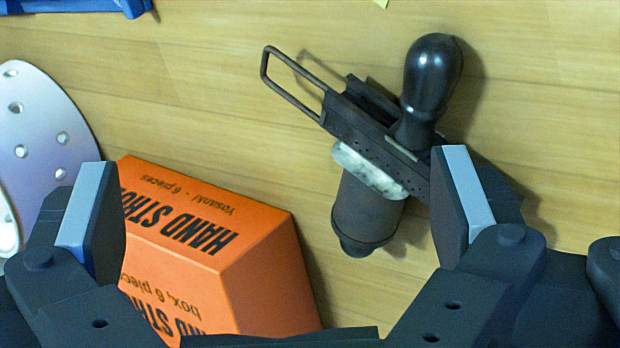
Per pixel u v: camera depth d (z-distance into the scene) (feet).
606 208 1.426
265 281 1.946
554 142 1.423
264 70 1.672
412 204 1.704
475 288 0.537
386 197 1.553
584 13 1.275
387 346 0.495
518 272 0.579
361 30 1.558
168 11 1.869
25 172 2.214
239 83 1.844
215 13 1.778
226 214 1.995
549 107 1.395
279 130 1.841
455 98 1.504
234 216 1.984
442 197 0.701
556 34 1.321
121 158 2.253
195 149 2.068
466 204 0.655
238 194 2.045
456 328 0.507
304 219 1.943
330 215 1.879
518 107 1.432
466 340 0.498
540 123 1.421
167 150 2.145
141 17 1.938
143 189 2.130
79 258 0.629
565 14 1.295
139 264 2.049
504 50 1.393
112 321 0.520
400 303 1.884
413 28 1.484
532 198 1.511
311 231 1.950
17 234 2.238
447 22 1.434
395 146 1.513
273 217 1.955
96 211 0.660
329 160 1.790
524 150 1.469
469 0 1.386
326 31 1.612
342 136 1.587
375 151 1.553
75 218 0.653
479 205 0.654
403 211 1.730
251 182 1.996
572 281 0.599
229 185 2.057
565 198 1.467
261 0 1.677
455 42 1.414
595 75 1.315
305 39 1.656
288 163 1.878
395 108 1.552
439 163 0.707
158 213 2.045
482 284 0.540
